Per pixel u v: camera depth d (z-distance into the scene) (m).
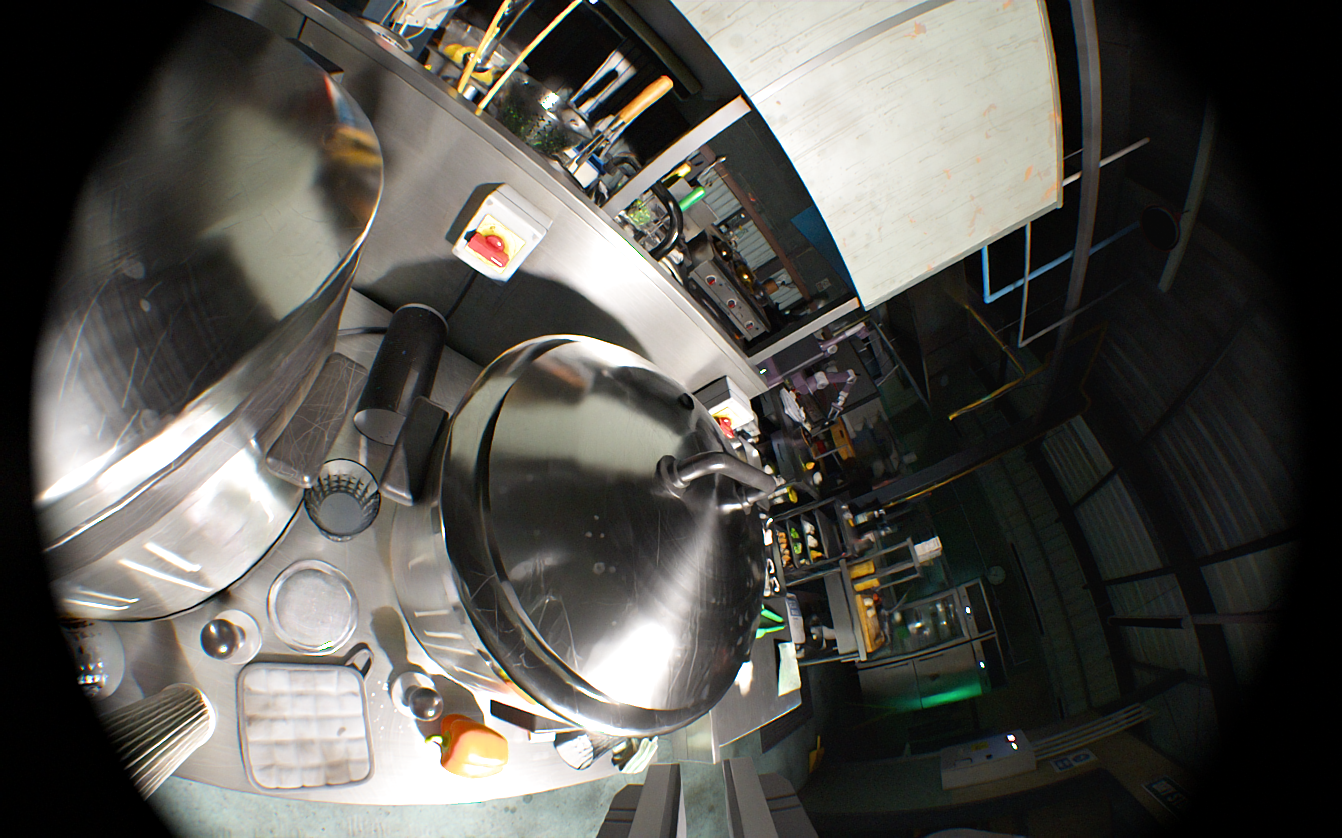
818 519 2.347
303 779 0.132
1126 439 1.367
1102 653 1.886
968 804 0.893
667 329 0.591
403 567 0.266
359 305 0.423
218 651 0.111
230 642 0.124
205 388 0.061
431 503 0.209
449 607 0.196
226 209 0.057
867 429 5.753
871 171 0.391
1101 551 2.031
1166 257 0.614
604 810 0.914
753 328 3.015
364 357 0.412
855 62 0.264
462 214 0.381
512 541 0.197
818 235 0.778
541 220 0.386
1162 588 1.050
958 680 2.699
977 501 3.977
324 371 0.180
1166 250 0.449
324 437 0.169
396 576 0.289
